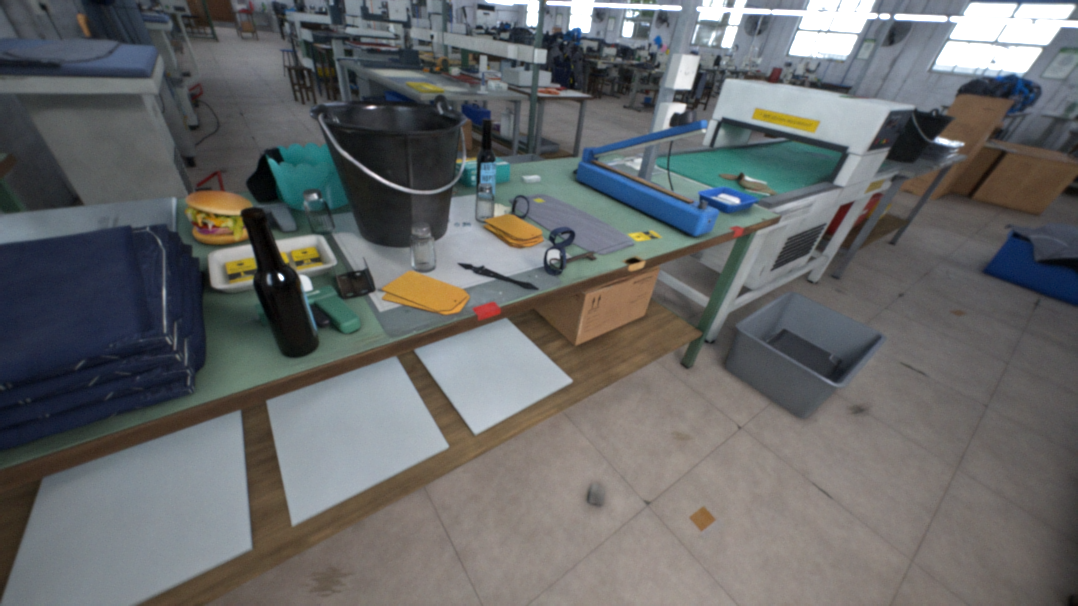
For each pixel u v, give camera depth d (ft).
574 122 20.815
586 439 4.546
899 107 5.048
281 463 3.216
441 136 2.492
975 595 3.569
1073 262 8.341
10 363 1.294
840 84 38.571
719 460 4.485
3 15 7.900
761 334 6.299
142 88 5.393
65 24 11.561
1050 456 5.008
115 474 3.004
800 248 6.676
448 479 3.991
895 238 10.494
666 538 3.720
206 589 2.501
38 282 1.636
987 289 8.873
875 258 9.713
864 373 6.013
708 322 5.182
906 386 5.858
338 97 20.216
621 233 3.474
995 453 4.962
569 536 3.651
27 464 1.378
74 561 2.534
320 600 3.080
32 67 4.791
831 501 4.199
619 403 5.044
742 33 44.337
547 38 37.053
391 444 3.454
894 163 7.559
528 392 4.072
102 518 2.751
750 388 5.502
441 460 3.386
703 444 4.646
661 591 3.355
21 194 6.379
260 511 2.911
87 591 2.417
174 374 1.597
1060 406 5.821
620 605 3.244
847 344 5.889
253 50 34.158
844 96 5.334
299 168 3.023
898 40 34.350
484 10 68.706
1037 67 29.211
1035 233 8.979
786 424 5.023
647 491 4.091
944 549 3.890
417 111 3.047
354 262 2.662
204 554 2.634
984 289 8.858
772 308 5.999
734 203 4.384
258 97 18.327
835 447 4.797
